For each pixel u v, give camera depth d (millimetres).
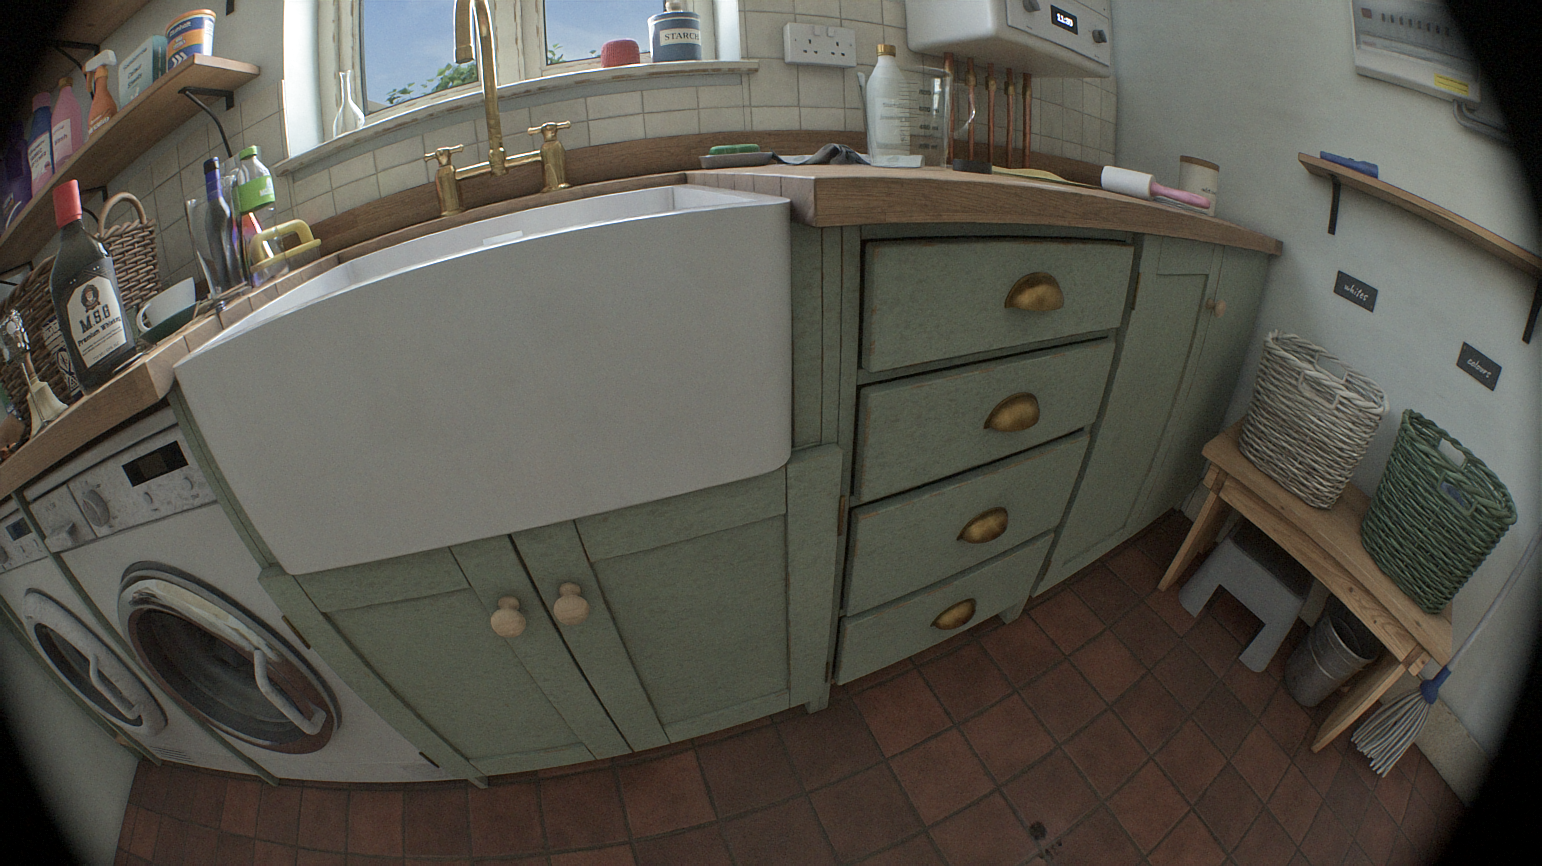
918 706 843
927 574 693
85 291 124
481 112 665
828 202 344
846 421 519
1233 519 988
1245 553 750
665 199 702
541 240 302
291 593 358
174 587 287
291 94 485
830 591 626
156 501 262
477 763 600
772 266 371
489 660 505
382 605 418
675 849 620
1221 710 631
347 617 407
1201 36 649
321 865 416
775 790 719
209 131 398
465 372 326
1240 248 654
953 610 774
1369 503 507
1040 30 607
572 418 376
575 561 465
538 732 608
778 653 677
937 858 569
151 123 256
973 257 448
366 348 286
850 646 722
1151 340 655
